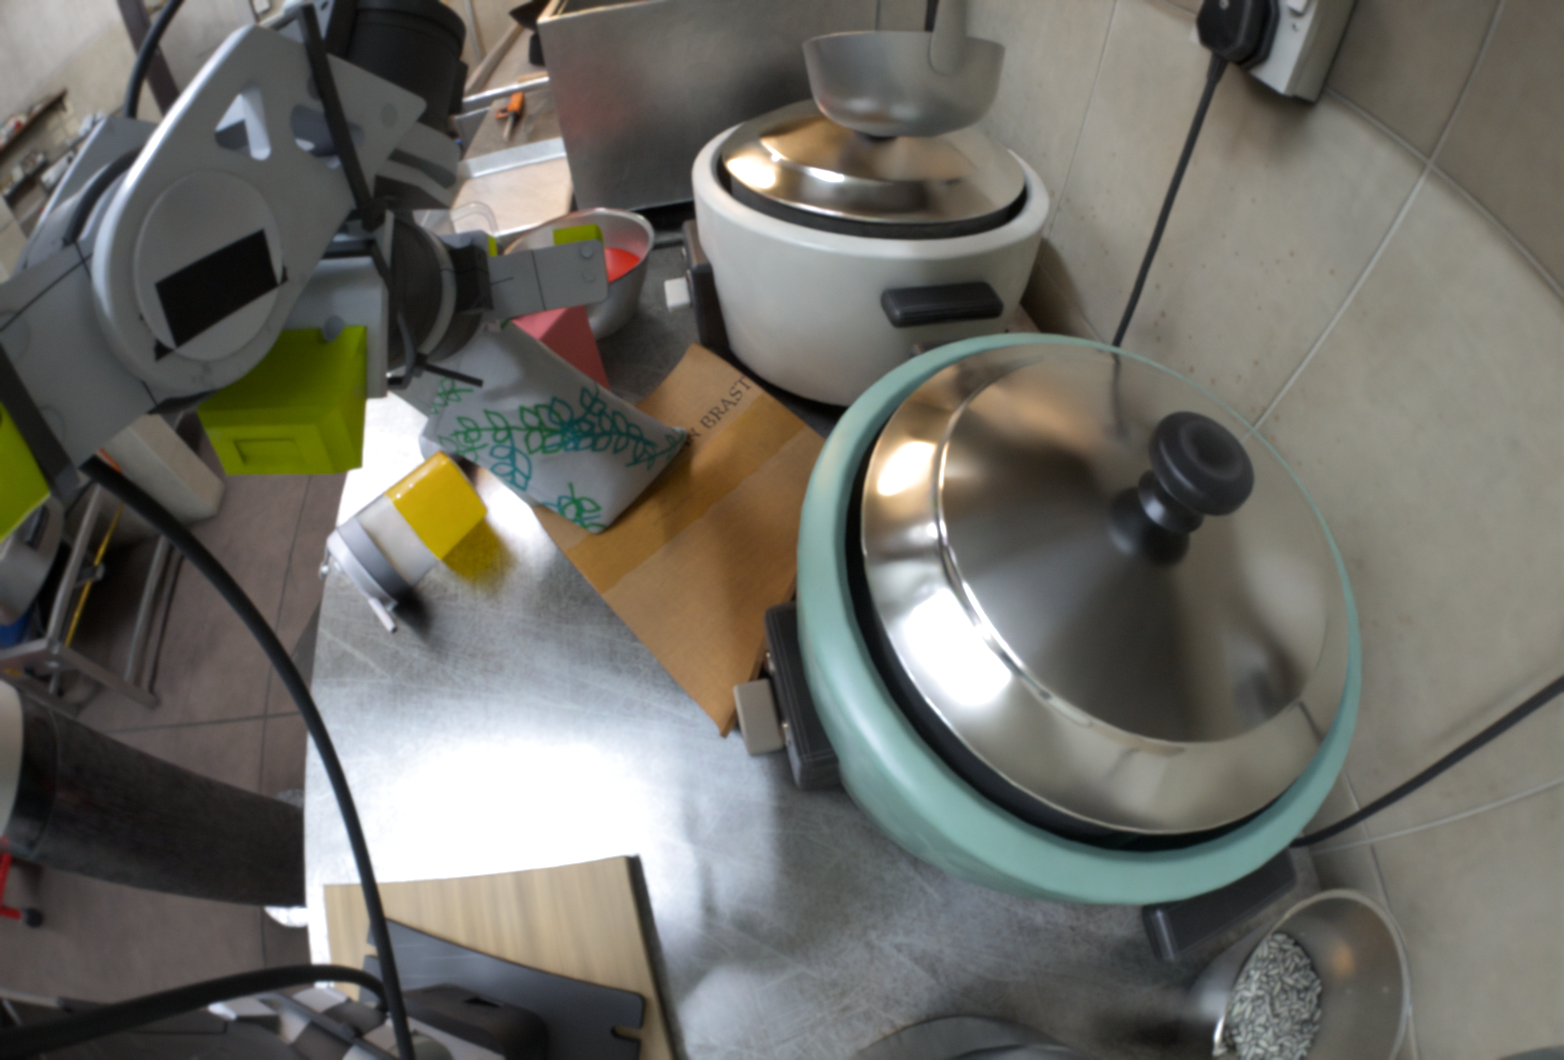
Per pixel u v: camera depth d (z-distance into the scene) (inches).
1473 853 7.07
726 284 16.82
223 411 4.20
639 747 14.04
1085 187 18.38
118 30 47.49
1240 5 7.71
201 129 2.33
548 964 10.64
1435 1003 6.80
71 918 25.52
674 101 21.97
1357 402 10.42
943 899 12.18
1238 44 8.33
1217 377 14.99
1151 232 15.99
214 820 25.62
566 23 17.77
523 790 13.29
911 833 8.49
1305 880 11.51
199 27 100.46
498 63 50.92
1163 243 15.63
